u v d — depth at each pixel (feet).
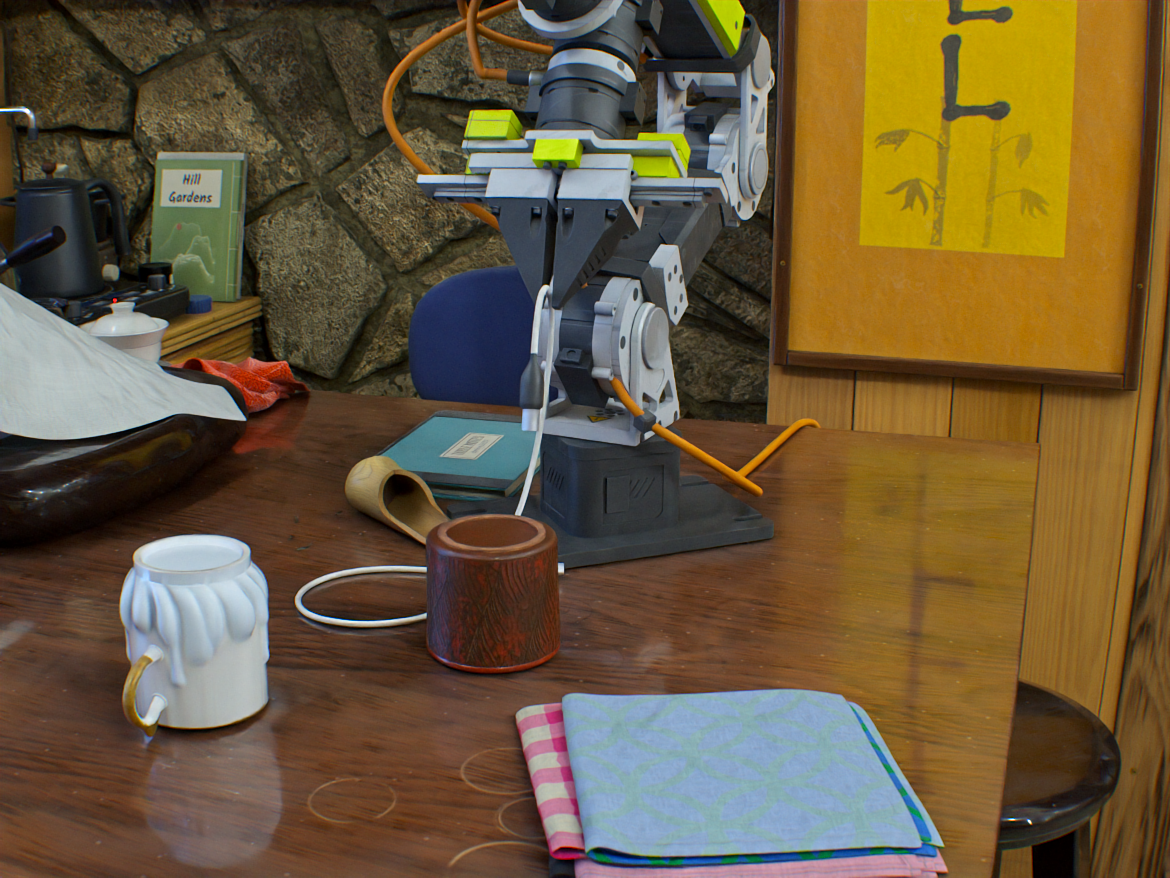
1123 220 5.013
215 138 6.994
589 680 2.610
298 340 7.116
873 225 5.270
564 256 2.858
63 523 3.224
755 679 2.614
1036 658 5.534
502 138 2.947
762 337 6.595
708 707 2.380
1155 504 5.239
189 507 3.531
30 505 3.154
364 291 6.973
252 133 6.944
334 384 7.219
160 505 3.541
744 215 3.720
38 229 6.129
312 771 2.262
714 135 3.595
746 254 6.434
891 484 3.756
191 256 6.964
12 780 2.182
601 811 2.020
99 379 3.695
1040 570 5.445
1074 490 5.334
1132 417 5.206
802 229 5.346
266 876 1.959
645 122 6.488
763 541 3.333
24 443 3.544
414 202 6.792
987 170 5.106
